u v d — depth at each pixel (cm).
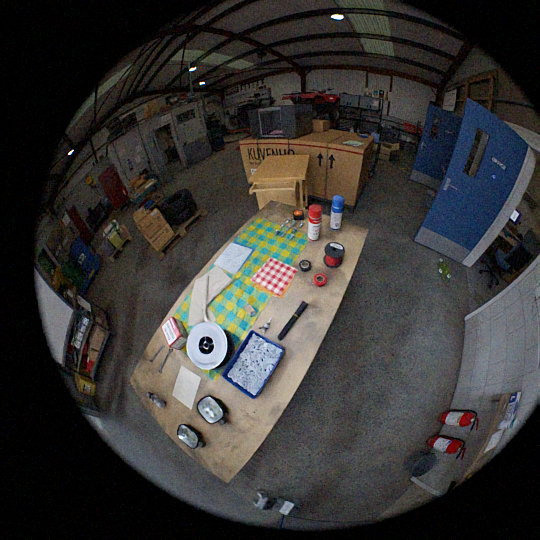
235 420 39.7
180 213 218.6
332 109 388.6
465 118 67.8
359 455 66.8
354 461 62.6
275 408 44.7
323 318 67.7
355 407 100.0
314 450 74.6
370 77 381.8
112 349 99.1
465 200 128.5
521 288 56.4
